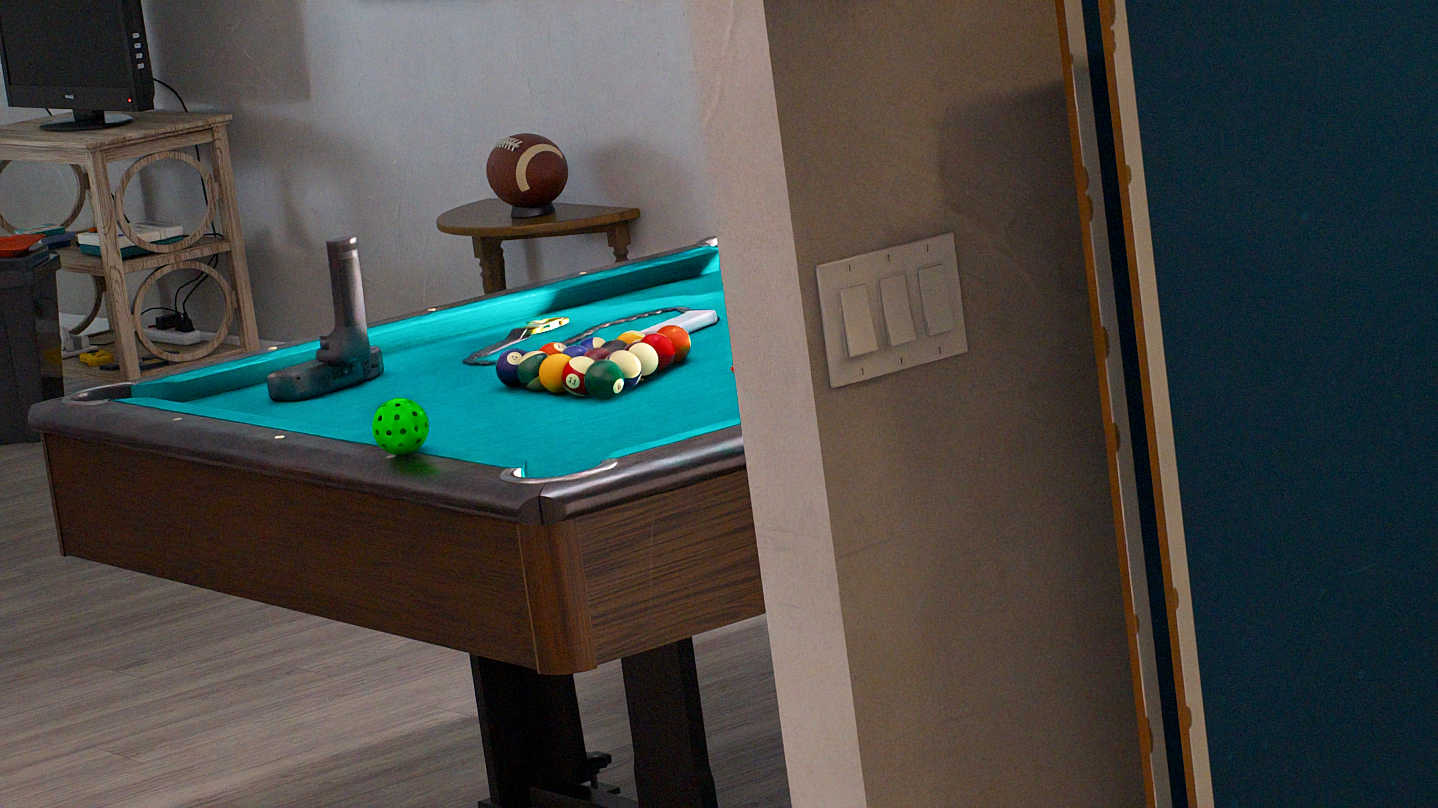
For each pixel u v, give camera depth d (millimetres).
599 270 6398
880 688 3661
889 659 3664
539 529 4777
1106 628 3819
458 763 6548
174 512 5550
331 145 9891
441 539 4957
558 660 4807
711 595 4912
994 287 3704
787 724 3738
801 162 3560
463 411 5560
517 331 6085
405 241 9698
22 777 6824
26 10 10393
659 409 5383
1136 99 3596
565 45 8934
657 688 5736
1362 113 3765
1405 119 3800
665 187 8733
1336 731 3809
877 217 3616
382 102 9644
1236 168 3675
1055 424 3761
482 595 4905
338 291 5800
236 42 10174
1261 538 3730
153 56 10562
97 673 7498
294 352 6011
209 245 10131
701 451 4891
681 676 5678
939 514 3686
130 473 5637
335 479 5118
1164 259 3631
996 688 3743
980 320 3697
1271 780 3763
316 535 5223
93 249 10199
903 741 3682
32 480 9509
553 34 8964
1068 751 3803
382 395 5769
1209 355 3673
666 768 5764
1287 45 3701
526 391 5647
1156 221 3621
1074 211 3754
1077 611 3796
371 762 6625
